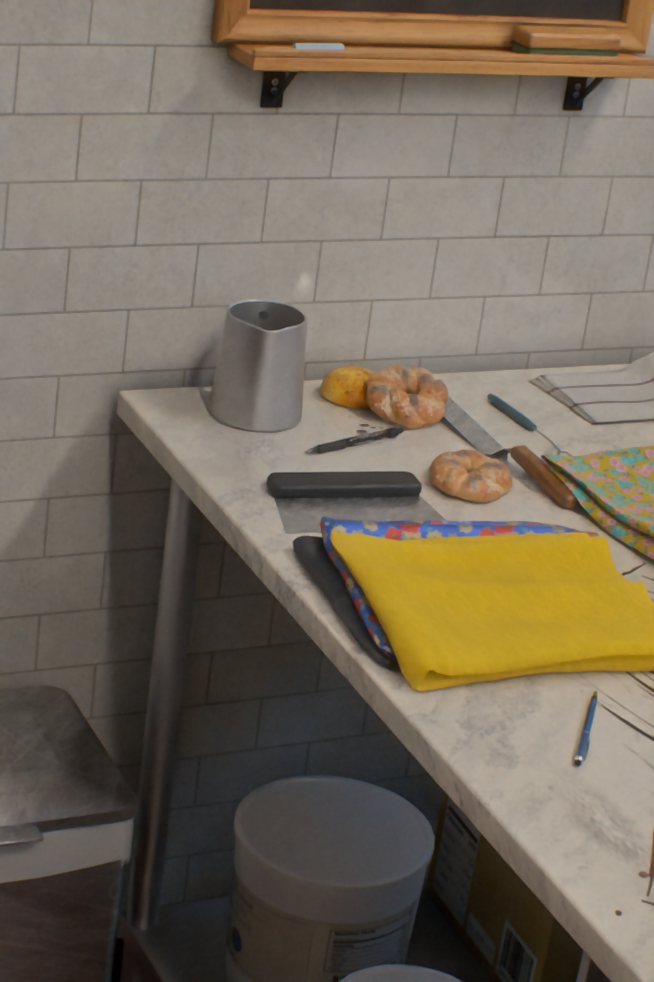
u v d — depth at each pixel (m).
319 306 2.532
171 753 2.589
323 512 2.211
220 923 2.722
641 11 2.521
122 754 2.690
